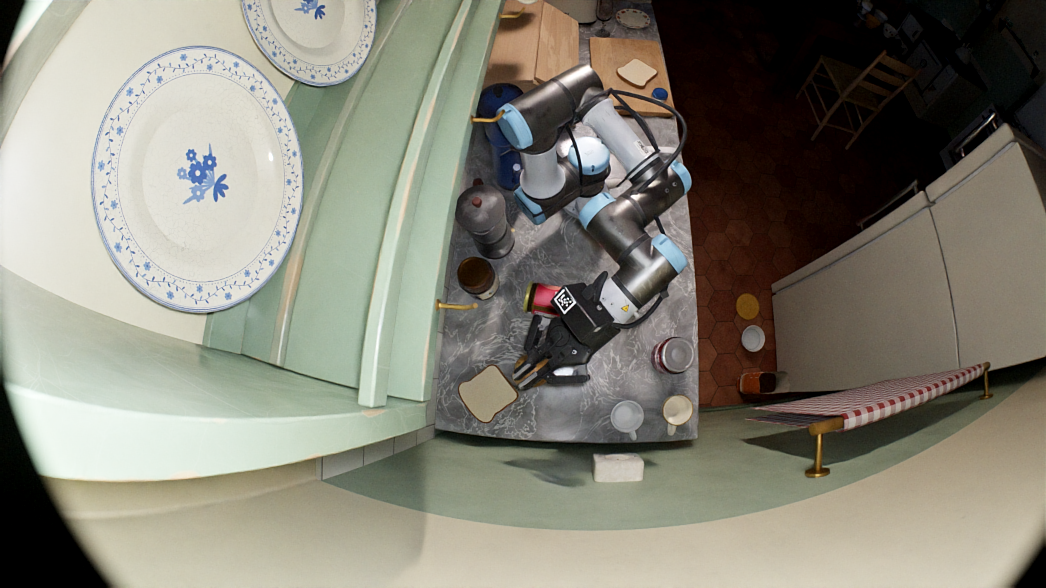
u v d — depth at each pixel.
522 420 0.722
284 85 0.278
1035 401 0.169
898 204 1.902
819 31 1.678
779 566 0.162
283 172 0.253
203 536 0.096
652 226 0.908
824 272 1.221
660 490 0.415
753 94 2.251
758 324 1.621
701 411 1.377
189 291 0.158
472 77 0.331
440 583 0.164
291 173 0.261
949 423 0.329
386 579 0.151
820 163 2.022
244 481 0.189
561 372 0.766
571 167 0.748
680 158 0.992
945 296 0.599
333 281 0.248
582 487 0.443
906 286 0.765
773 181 1.958
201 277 0.170
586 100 0.545
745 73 2.340
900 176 2.002
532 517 0.321
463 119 0.309
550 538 0.268
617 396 0.742
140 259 0.120
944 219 0.623
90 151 0.082
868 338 0.910
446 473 0.451
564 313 0.429
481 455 0.599
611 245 0.505
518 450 0.677
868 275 0.955
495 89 0.679
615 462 0.486
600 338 0.481
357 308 0.240
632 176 0.550
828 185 1.953
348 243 0.261
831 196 1.920
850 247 1.067
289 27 0.248
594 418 0.723
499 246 0.824
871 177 1.989
